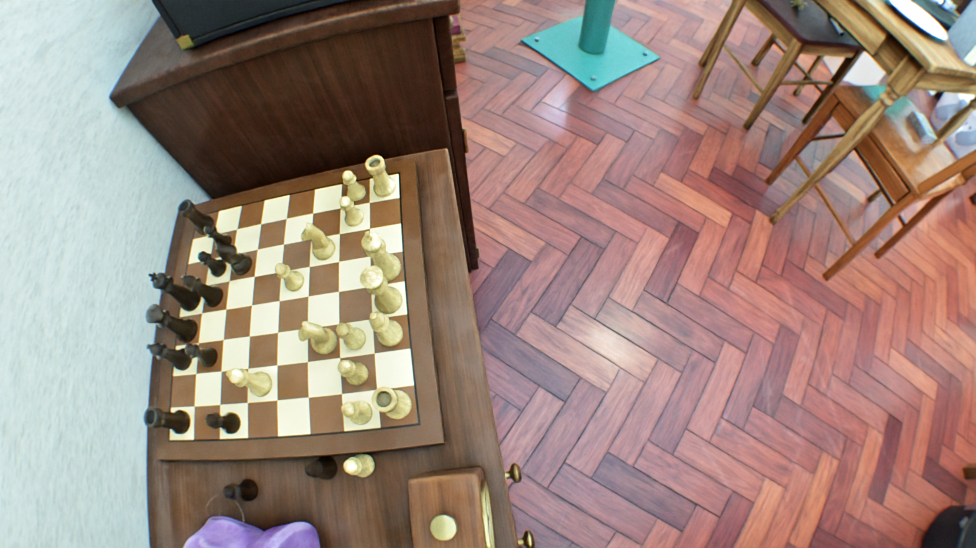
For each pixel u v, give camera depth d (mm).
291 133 488
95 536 229
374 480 332
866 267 1095
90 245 309
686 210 1189
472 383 372
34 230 236
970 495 718
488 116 1365
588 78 1441
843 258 983
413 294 396
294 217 439
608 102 1400
